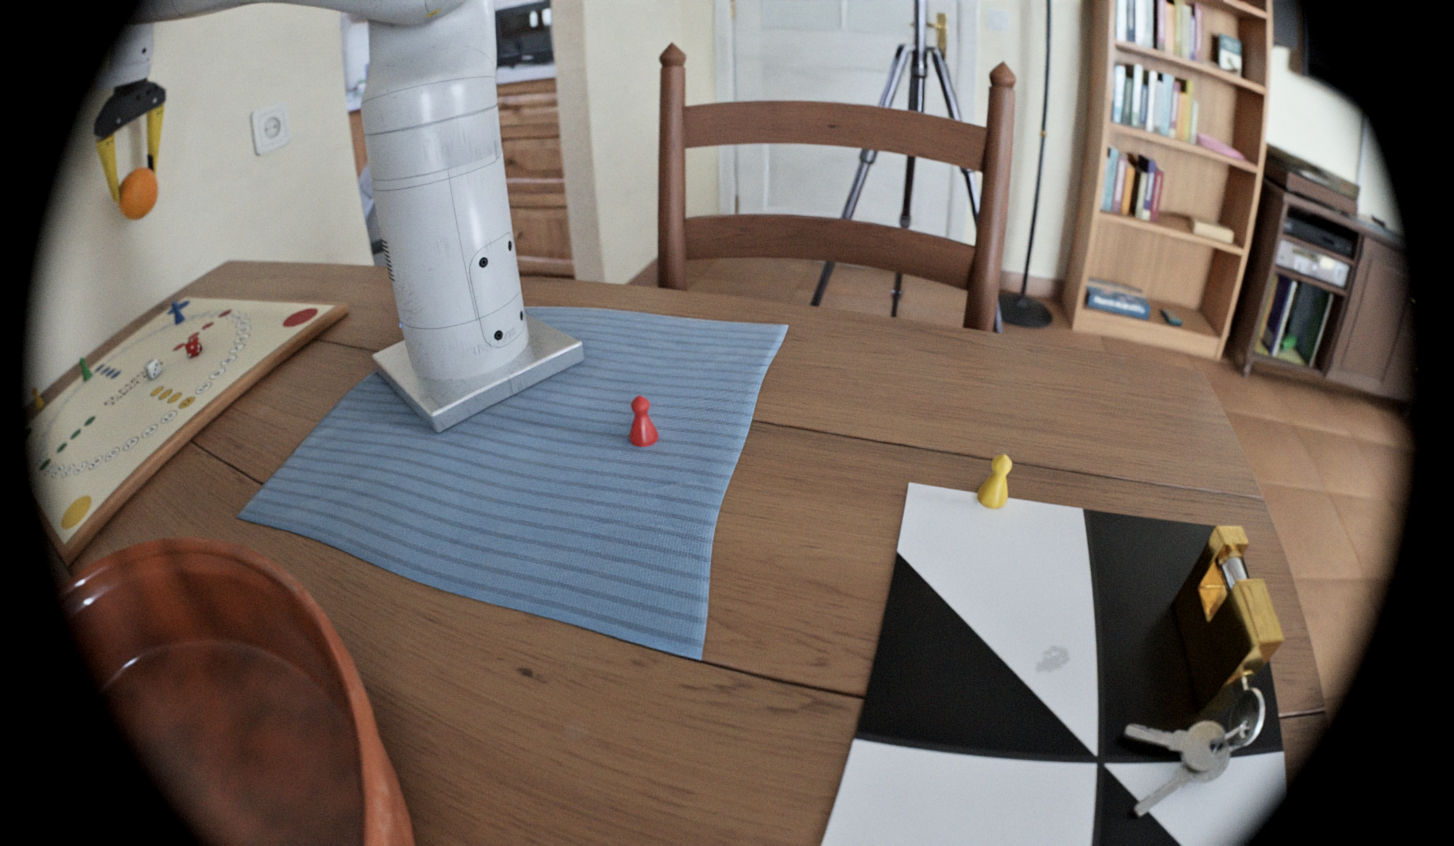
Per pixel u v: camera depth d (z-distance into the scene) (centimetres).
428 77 31.4
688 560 29.5
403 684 22.7
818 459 35.9
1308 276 150.5
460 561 29.2
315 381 44.8
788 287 246.8
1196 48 146.4
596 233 208.0
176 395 41.3
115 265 58.2
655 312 52.6
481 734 21.1
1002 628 24.8
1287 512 121.0
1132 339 206.0
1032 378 42.5
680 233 72.4
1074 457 34.7
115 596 18.3
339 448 37.1
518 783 19.4
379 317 54.7
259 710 19.2
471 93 33.2
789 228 70.9
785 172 252.5
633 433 37.1
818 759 20.5
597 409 40.6
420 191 34.1
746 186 260.8
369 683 22.5
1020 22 187.8
